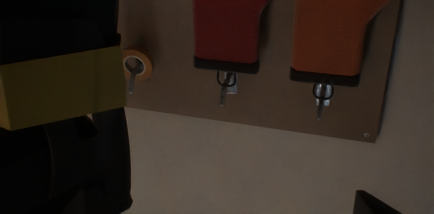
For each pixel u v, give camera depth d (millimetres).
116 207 224
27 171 204
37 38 188
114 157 212
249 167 1099
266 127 1025
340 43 870
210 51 929
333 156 1042
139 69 996
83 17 196
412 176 1023
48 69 191
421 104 950
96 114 204
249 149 1078
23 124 192
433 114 954
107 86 202
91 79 199
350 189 1069
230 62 930
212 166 1119
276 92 985
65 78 194
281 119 1010
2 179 200
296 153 1058
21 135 219
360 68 926
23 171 203
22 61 187
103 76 200
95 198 210
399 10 881
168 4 950
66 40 192
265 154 1075
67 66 194
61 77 194
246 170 1105
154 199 1200
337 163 1047
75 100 198
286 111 999
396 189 1045
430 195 1034
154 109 1064
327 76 901
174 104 1048
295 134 1037
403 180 1032
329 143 1030
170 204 1196
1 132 226
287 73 962
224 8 886
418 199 1044
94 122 207
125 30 995
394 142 998
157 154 1137
